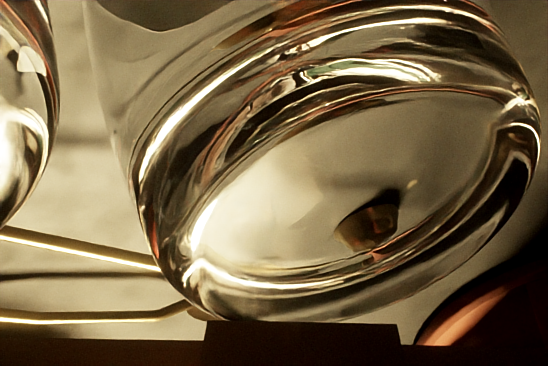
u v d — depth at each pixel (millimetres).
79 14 247
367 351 55
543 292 401
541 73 317
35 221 303
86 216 308
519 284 403
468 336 427
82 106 271
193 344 57
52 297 336
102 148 286
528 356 57
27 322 321
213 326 57
